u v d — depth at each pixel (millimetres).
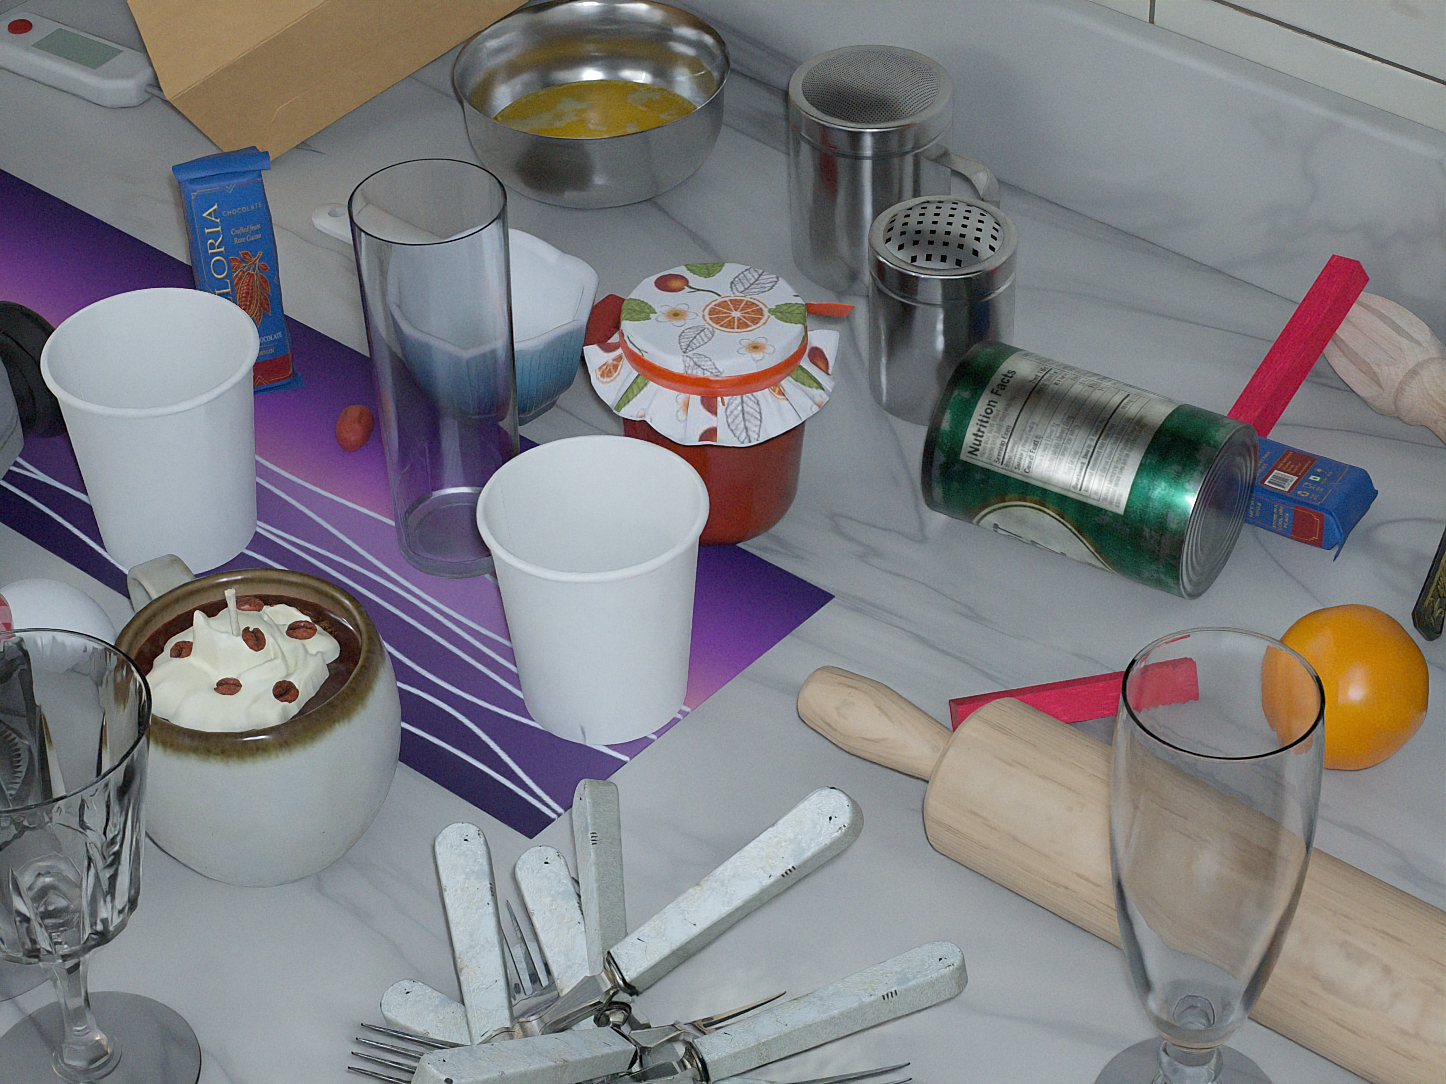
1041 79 1443
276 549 1298
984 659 1236
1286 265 1403
